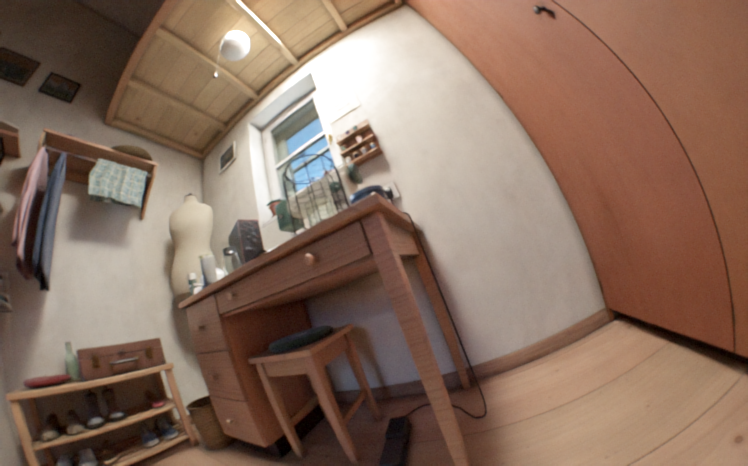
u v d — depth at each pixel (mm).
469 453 397
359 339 996
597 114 375
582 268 668
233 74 1291
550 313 699
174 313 1137
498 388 637
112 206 920
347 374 994
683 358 187
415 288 931
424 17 1076
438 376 397
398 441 515
